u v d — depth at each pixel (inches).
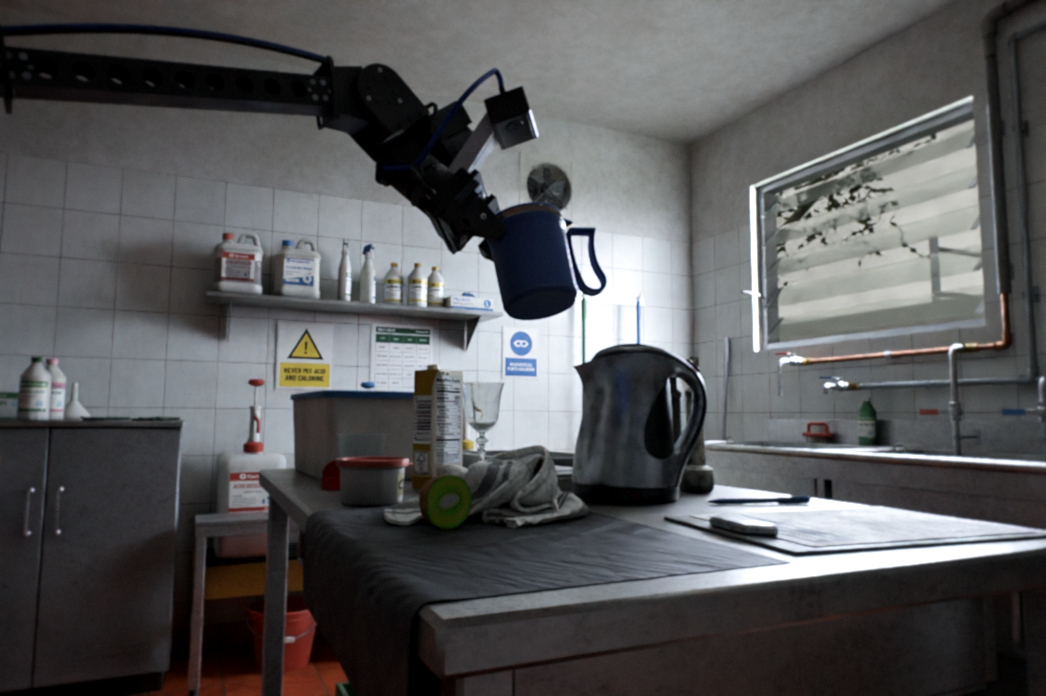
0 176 110.73
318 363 128.38
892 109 119.43
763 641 25.90
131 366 116.05
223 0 110.84
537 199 149.65
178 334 119.36
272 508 58.62
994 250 102.96
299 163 130.17
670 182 165.54
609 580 20.30
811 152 135.00
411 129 32.80
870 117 123.33
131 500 97.73
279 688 57.69
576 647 17.63
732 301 153.07
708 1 110.28
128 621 96.38
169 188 120.68
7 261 110.17
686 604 19.10
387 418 50.01
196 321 120.69
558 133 153.91
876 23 116.14
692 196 167.32
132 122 119.16
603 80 136.50
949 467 82.45
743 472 115.53
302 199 129.84
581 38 121.34
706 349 160.14
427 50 125.67
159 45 121.93
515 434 143.64
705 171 163.40
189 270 120.90
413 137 32.14
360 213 134.14
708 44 123.04
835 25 116.81
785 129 141.36
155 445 99.52
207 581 105.03
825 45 123.12
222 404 121.29
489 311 133.30
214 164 124.02
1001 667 92.74
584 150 156.34
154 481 99.09
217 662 110.86
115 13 114.64
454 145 32.24
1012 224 100.84
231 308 117.32
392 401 50.21
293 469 60.31
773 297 147.07
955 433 101.05
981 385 103.75
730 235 154.63
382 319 134.18
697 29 118.29
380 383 132.81
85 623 94.31
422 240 138.85
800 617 20.72
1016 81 99.39
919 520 31.22
